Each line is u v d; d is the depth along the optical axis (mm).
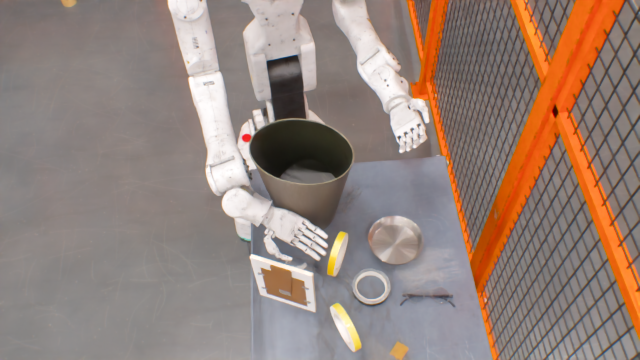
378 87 1607
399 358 1497
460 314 1557
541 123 1558
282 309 1578
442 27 2789
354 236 1695
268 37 1731
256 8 1618
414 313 1562
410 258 1638
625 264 1242
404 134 1555
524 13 1681
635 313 1189
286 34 1740
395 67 1652
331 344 1522
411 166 1827
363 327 1544
